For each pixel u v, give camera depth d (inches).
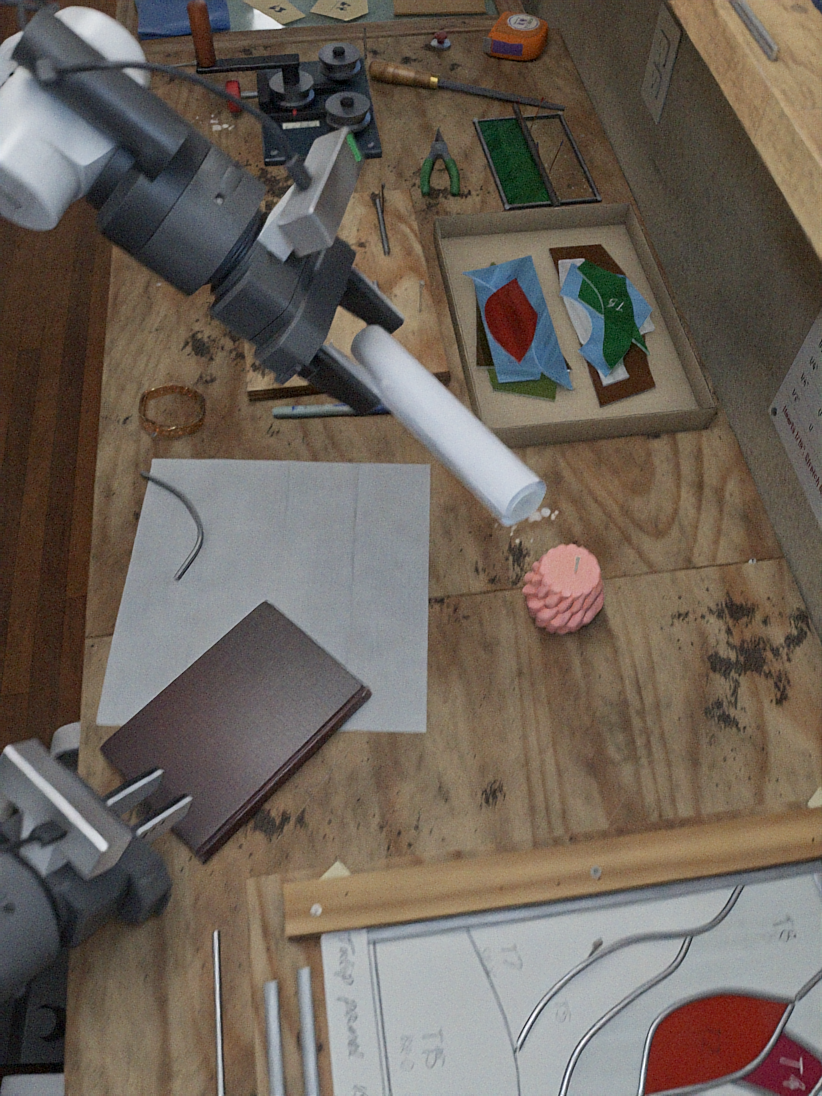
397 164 46.31
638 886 26.06
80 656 68.88
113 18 119.57
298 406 36.82
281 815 28.39
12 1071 53.77
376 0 57.59
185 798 25.07
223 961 26.06
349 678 29.98
